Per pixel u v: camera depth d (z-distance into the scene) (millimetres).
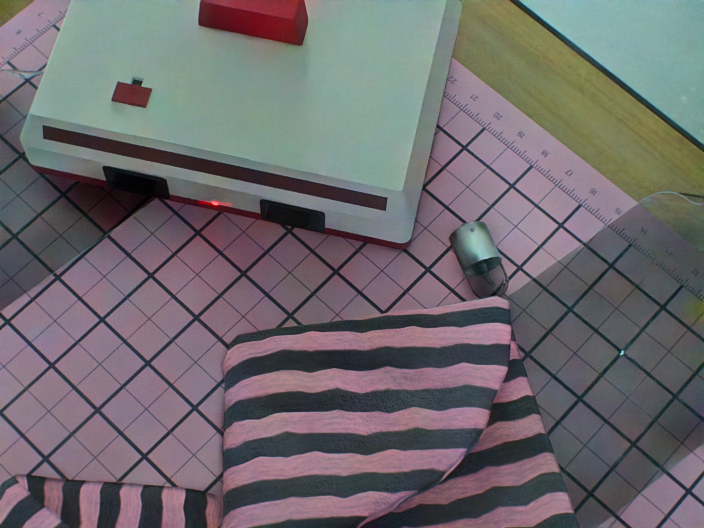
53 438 471
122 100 474
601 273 501
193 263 501
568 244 507
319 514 434
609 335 490
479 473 461
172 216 509
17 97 530
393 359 461
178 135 470
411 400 457
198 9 493
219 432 473
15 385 480
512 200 514
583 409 478
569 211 513
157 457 469
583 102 537
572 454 471
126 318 491
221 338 488
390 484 442
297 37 483
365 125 473
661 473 468
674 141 530
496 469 461
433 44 489
